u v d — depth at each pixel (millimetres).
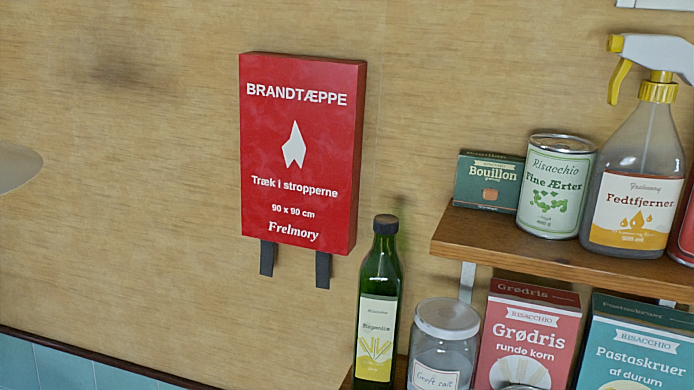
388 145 771
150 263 985
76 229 1018
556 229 641
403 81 736
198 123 860
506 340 712
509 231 663
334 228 793
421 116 743
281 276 901
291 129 765
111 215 979
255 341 963
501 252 610
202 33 810
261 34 780
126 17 843
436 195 771
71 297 1081
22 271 1104
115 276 1024
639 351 661
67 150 965
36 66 929
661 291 567
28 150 613
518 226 673
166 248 962
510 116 705
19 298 1133
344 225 786
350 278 860
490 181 708
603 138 678
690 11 605
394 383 807
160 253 970
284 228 820
